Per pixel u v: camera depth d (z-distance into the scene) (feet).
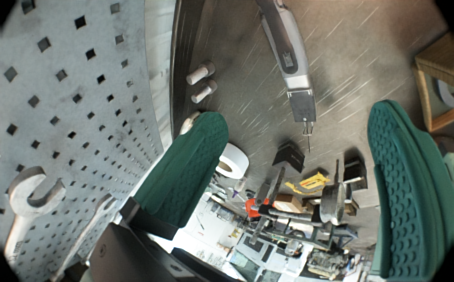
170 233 0.188
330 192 0.436
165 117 1.545
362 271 14.897
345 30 0.324
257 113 0.973
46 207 0.170
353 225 6.702
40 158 0.211
